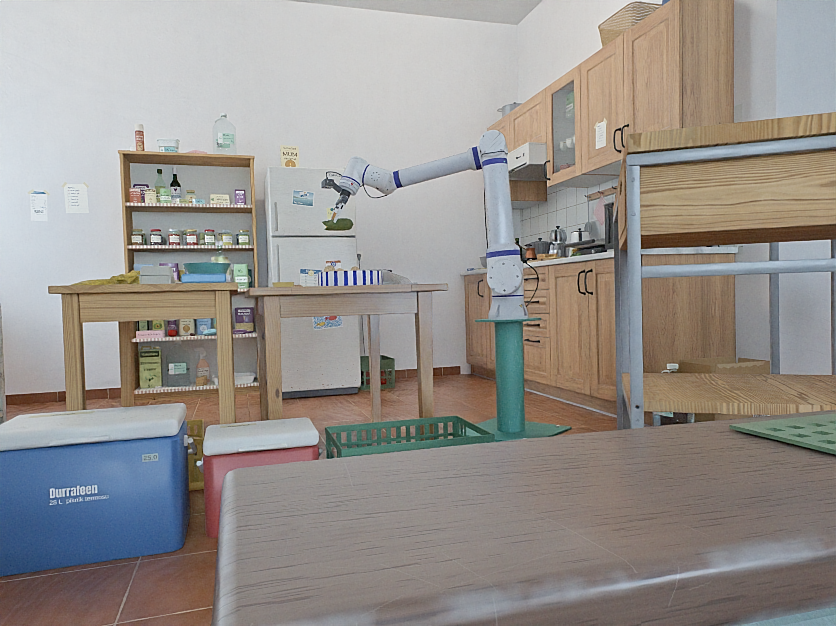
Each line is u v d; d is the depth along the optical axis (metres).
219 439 1.807
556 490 0.208
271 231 4.216
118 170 4.601
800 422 0.291
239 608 0.134
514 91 5.484
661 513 0.184
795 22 2.951
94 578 1.570
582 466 0.235
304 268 4.282
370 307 2.366
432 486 0.215
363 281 2.517
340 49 5.043
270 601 0.137
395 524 0.181
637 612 0.148
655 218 1.178
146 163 4.627
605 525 0.176
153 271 2.219
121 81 4.595
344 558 0.158
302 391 4.327
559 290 3.778
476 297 5.081
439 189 5.308
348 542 0.168
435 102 5.280
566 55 4.702
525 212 5.424
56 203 4.492
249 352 4.871
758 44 3.022
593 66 3.786
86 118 4.535
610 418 3.343
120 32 4.587
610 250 3.490
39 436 1.616
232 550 0.167
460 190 5.362
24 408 4.263
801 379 1.419
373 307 2.370
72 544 1.643
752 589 0.157
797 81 2.964
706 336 3.156
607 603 0.145
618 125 3.559
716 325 3.172
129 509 1.679
